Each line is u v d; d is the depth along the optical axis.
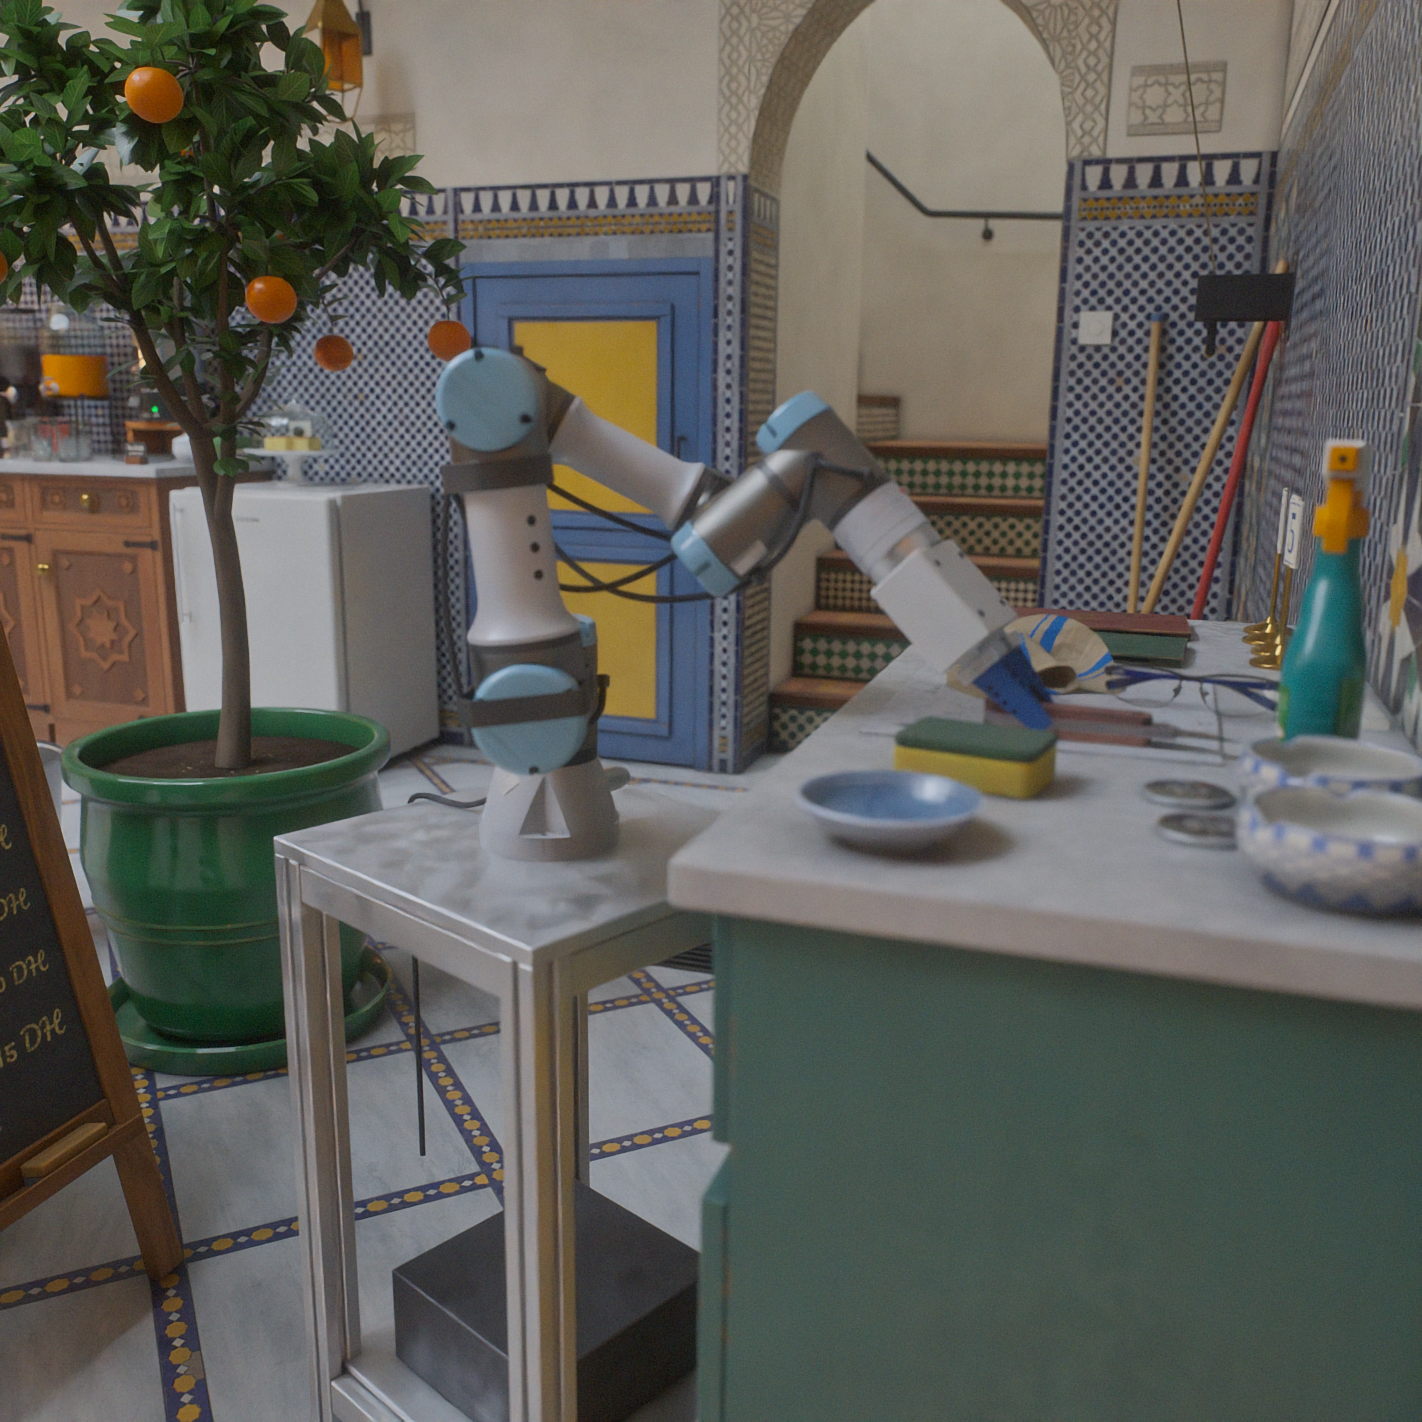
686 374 3.821
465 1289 1.288
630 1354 1.249
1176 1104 0.670
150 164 1.859
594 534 4.017
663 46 3.644
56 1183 1.496
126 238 4.322
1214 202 3.288
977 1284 0.727
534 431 1.004
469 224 3.930
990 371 5.747
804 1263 0.760
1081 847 0.749
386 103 3.938
